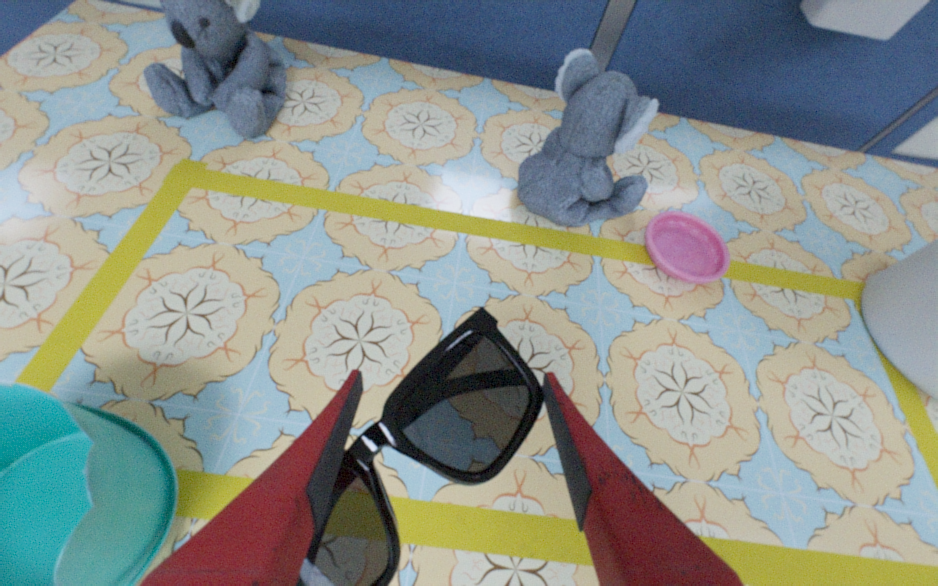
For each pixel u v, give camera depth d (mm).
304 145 582
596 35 809
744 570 379
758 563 383
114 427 312
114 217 479
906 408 494
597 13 774
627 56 840
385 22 825
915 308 485
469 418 157
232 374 406
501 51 855
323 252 494
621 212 576
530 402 164
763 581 376
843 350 526
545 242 550
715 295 544
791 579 380
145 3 834
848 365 515
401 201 553
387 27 833
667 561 92
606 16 776
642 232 585
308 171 558
